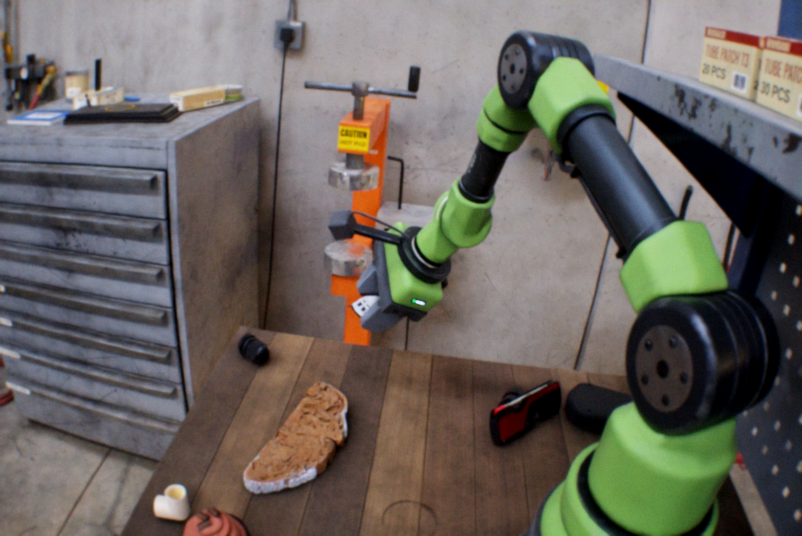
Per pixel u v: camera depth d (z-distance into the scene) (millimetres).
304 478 547
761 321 277
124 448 1536
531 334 2001
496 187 1796
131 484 1507
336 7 1601
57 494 1387
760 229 625
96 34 1658
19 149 1185
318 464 561
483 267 1911
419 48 1637
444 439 636
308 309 2029
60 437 1603
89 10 1620
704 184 629
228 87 1603
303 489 544
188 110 1440
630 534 311
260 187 1856
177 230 1244
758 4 1441
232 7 1613
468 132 1731
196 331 1428
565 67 398
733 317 272
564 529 348
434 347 2052
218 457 565
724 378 255
